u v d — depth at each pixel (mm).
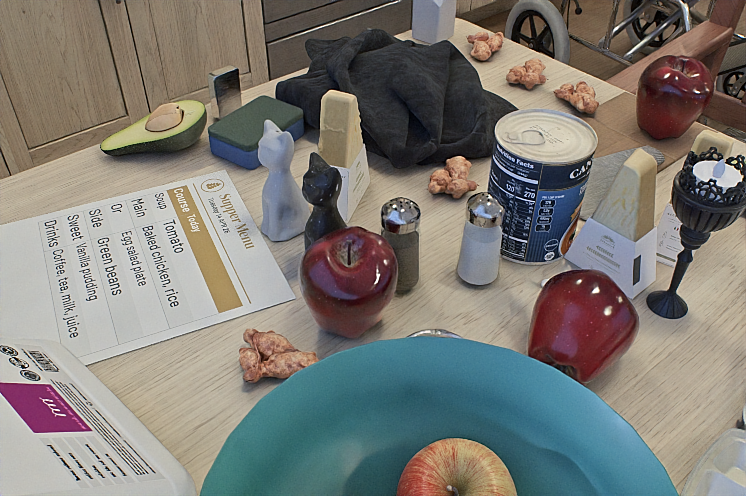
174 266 650
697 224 535
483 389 473
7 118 1762
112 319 600
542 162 584
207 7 1974
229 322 600
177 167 773
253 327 595
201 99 2105
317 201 586
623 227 599
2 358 424
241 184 749
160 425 521
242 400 539
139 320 599
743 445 495
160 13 1893
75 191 739
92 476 360
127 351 573
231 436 409
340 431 470
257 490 427
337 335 589
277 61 2222
